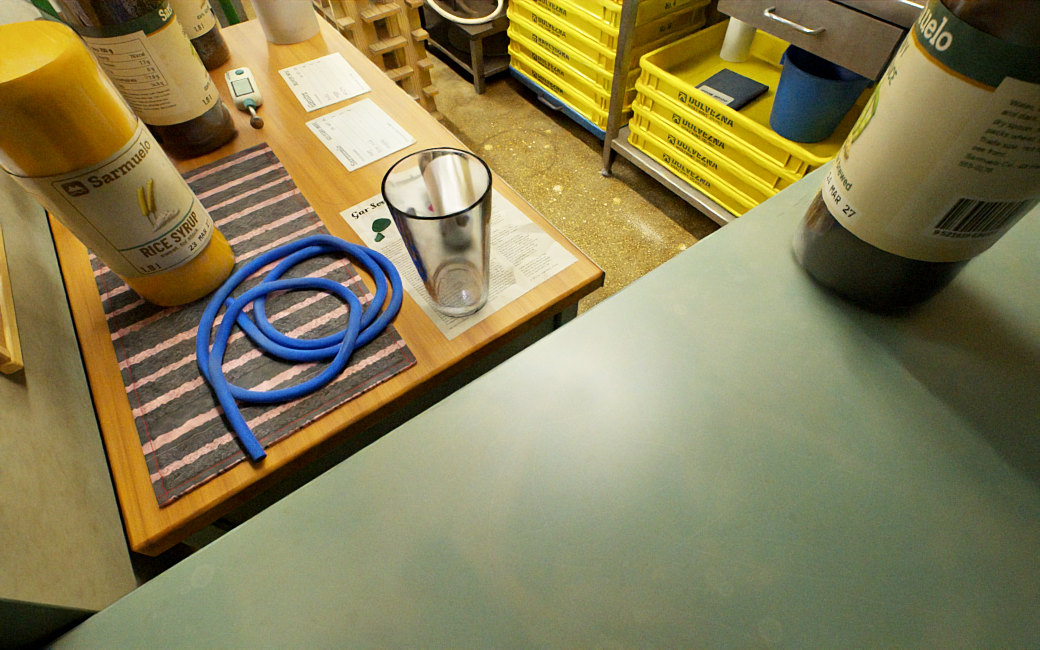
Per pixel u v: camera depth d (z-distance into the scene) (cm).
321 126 70.0
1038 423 28.9
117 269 46.4
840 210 31.1
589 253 162.8
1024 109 22.0
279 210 59.8
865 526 25.9
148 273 46.8
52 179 37.8
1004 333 32.5
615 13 149.3
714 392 30.6
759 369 31.4
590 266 53.9
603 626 23.7
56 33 36.5
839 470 27.7
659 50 149.6
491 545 25.9
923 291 31.8
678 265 36.6
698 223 169.3
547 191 180.8
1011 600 23.9
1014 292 34.3
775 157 127.5
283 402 45.0
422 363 47.5
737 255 37.0
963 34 22.2
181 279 49.0
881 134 27.2
